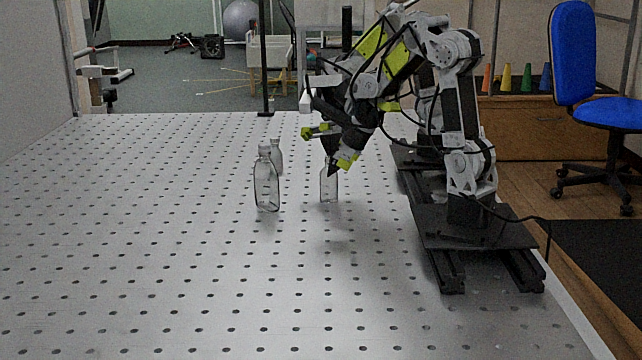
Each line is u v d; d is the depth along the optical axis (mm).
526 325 935
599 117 3225
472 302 998
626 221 3139
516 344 889
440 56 1084
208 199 1444
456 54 1067
